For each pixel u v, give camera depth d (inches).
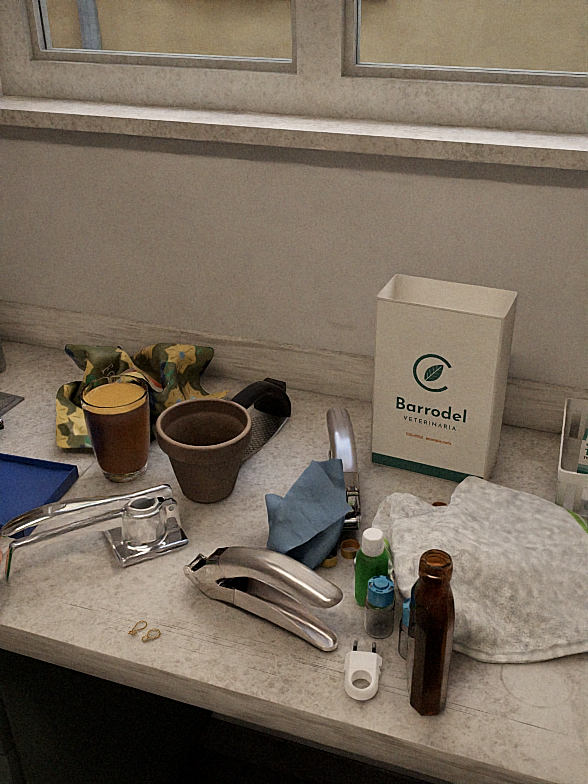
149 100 48.00
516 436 45.99
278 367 50.23
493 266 43.53
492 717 30.42
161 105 47.89
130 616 34.91
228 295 49.78
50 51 49.31
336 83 44.00
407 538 35.97
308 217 45.72
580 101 40.50
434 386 40.30
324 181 44.45
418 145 40.92
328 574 36.90
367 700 31.13
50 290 54.13
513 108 41.67
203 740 71.15
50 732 44.70
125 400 41.36
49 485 42.18
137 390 42.18
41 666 42.84
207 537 39.13
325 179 44.38
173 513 38.68
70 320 53.92
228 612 35.03
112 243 50.82
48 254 52.83
